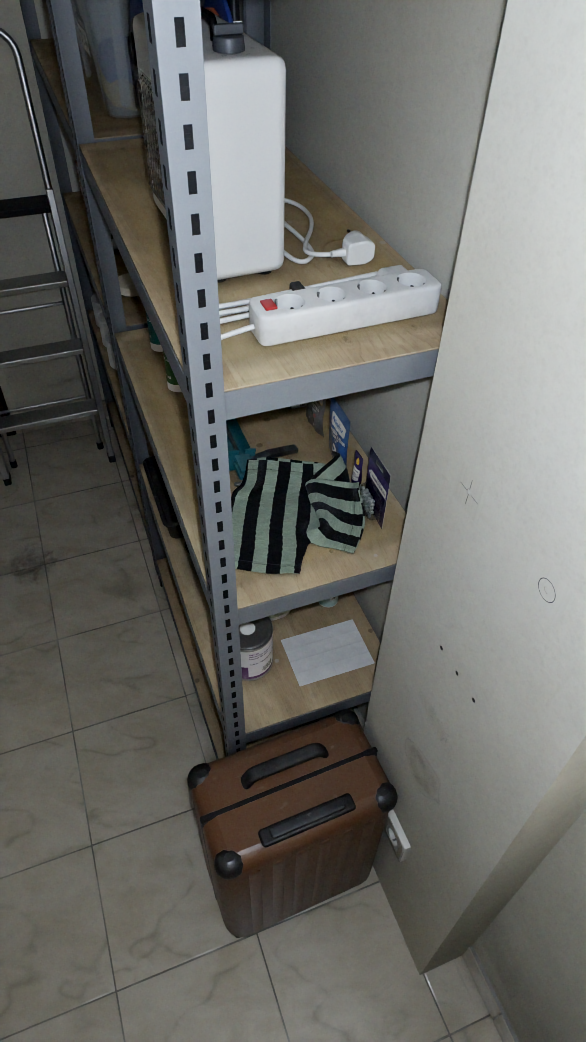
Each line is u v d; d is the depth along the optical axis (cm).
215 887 147.7
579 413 62.2
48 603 227.5
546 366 64.9
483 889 112.8
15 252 239.5
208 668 151.5
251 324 87.0
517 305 66.8
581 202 56.0
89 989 153.8
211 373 77.5
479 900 118.5
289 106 137.2
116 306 163.4
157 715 200.3
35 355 242.5
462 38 83.2
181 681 208.3
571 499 66.2
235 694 128.0
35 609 225.7
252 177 88.3
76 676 208.8
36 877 169.6
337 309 86.8
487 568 84.3
